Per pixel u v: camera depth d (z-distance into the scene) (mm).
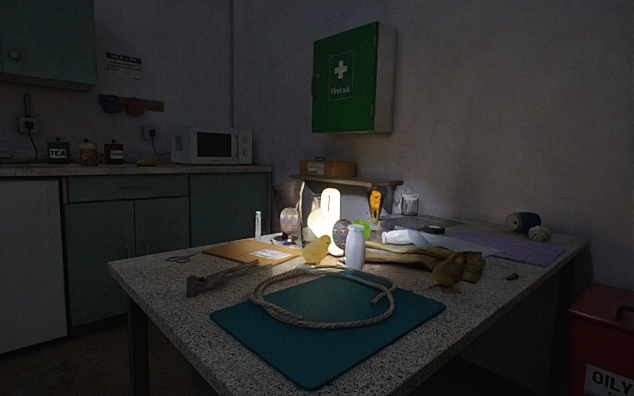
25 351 1685
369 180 1675
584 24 1169
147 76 2433
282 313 531
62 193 1716
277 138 2471
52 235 1640
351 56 1702
